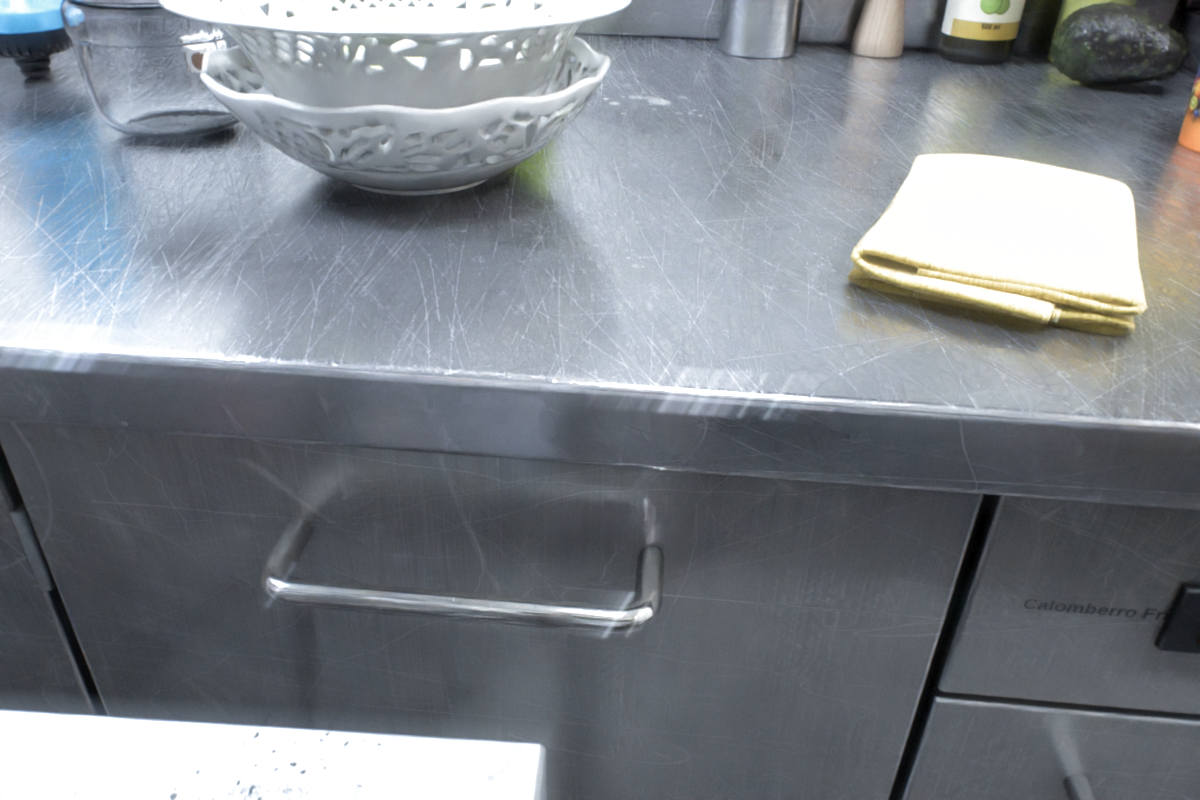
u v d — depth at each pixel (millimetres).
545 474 390
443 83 454
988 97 751
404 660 460
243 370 362
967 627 413
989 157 528
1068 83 801
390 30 400
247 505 415
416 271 435
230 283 419
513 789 237
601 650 443
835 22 908
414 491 402
